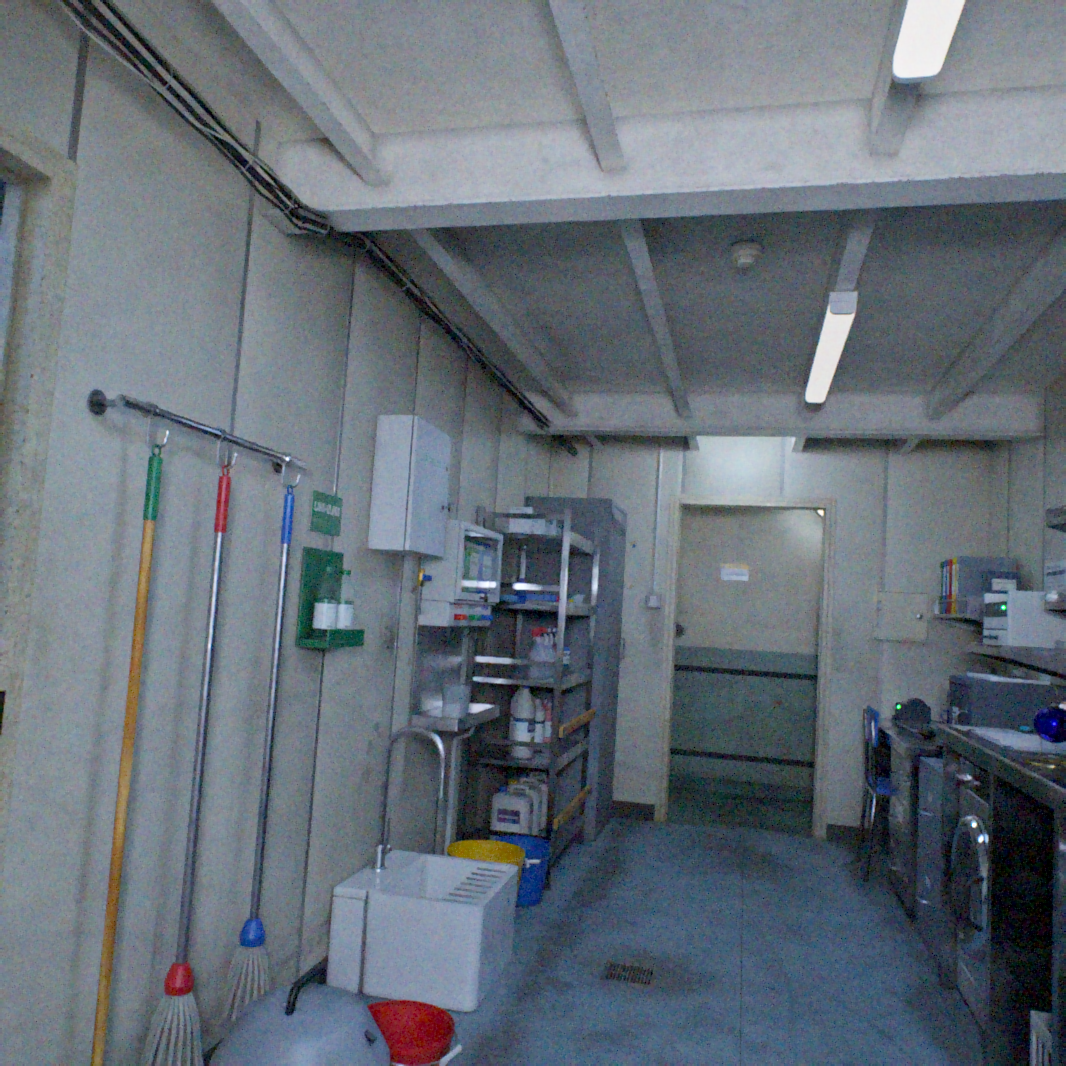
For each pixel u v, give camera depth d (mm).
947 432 4371
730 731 6593
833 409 4565
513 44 1924
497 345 4135
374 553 3119
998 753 2545
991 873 2611
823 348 3215
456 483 3956
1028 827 2600
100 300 1772
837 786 5286
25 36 1568
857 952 3481
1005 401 4378
